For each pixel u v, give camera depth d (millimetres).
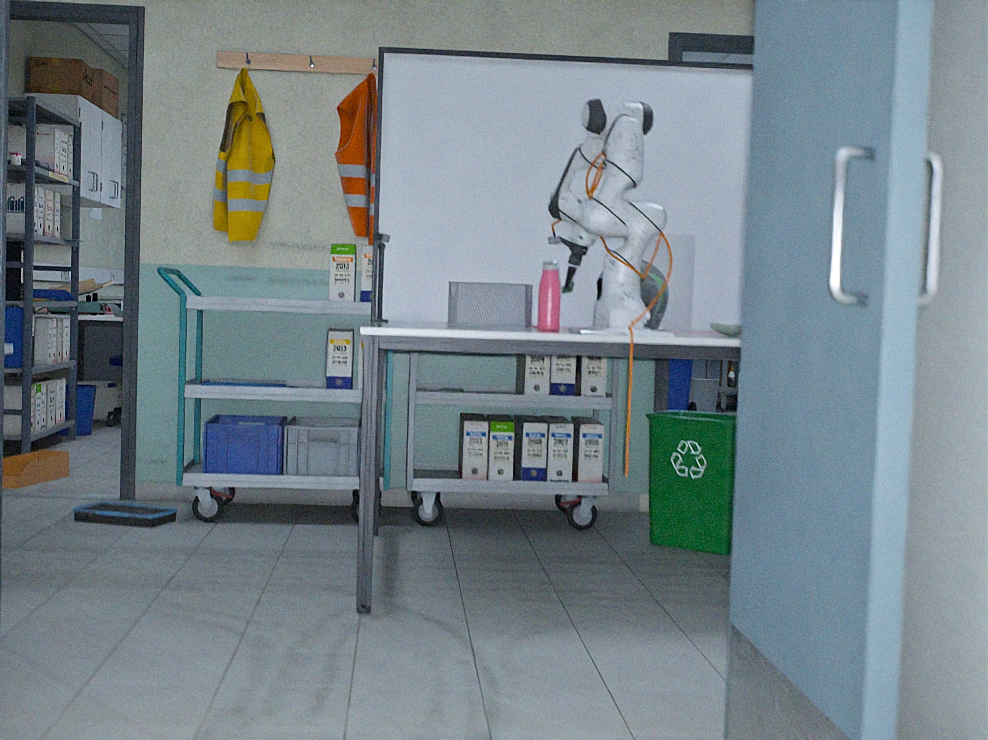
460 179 4994
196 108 5589
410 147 4976
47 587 3960
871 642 1937
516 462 5493
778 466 2414
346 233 5658
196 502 5151
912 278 1912
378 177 4954
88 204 8729
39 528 4918
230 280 5636
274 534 4960
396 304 5004
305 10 5597
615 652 3443
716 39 5706
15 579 4053
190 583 4080
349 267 5196
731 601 2717
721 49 5727
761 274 2567
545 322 4178
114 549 4571
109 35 9319
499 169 5002
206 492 5147
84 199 8247
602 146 4063
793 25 2405
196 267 5623
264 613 3730
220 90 5591
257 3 5582
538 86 4995
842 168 1963
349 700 2960
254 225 5538
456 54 4948
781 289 2429
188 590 3983
